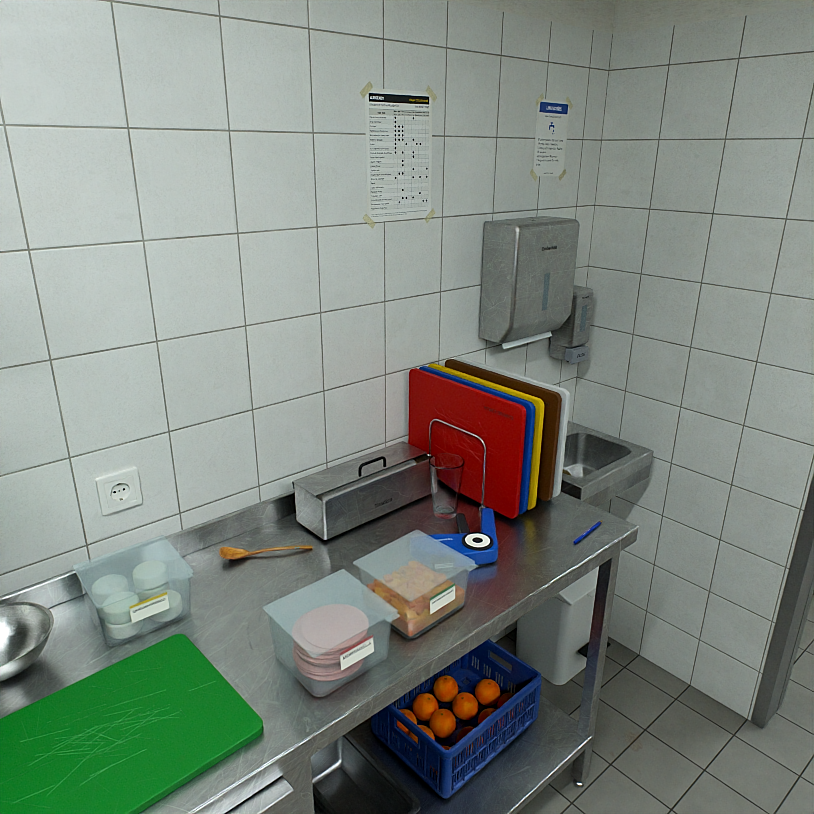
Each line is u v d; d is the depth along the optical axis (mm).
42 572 1326
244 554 1510
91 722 1053
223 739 1024
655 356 2159
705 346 2026
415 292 1779
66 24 1099
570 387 2408
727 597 2166
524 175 1933
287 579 1432
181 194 1300
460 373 1767
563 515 1690
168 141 1256
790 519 1954
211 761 991
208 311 1404
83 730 1039
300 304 1550
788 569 1993
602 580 1712
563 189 2069
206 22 1242
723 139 1849
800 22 1650
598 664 1796
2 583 1280
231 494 1571
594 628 1771
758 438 1969
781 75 1707
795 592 1992
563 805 1919
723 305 1956
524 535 1601
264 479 1622
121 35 1156
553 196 2046
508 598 1375
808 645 2549
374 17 1470
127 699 1098
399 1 1500
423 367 1818
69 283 1211
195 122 1279
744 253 1877
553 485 1716
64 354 1239
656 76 1947
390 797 1622
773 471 1959
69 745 1012
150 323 1330
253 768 994
